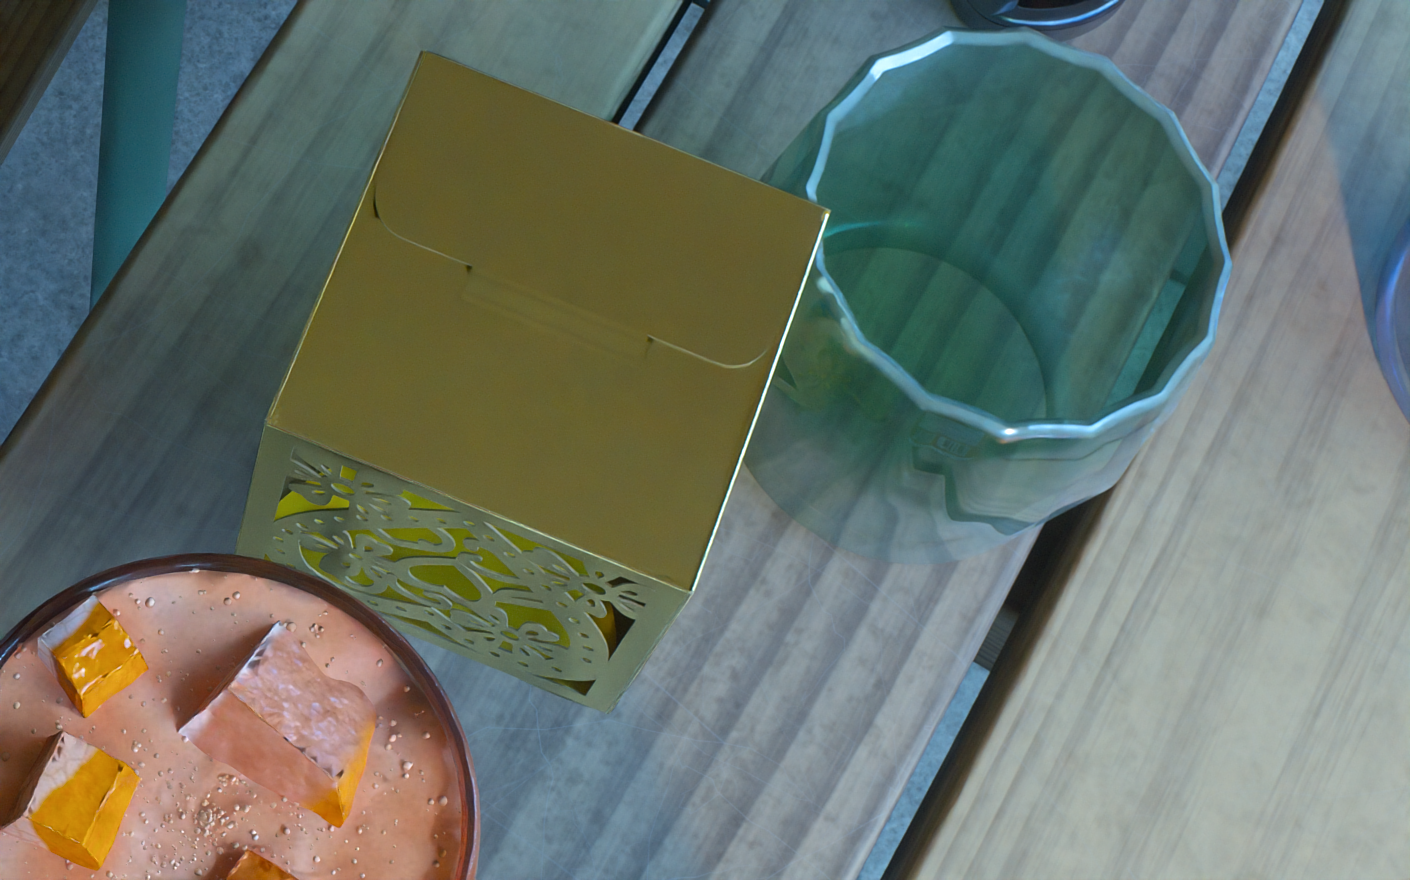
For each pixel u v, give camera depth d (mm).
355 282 424
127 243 1061
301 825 329
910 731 501
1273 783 499
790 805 497
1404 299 525
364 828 329
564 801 497
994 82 536
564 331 423
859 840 496
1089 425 518
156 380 518
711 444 418
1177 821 497
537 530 414
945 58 537
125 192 1023
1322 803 498
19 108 866
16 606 506
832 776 499
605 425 418
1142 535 511
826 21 539
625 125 1359
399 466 416
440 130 431
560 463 417
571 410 419
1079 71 537
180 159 1351
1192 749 500
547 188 428
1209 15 541
